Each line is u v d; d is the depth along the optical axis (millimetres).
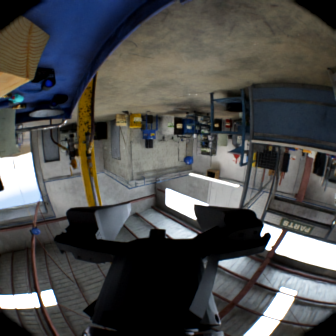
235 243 91
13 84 69
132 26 70
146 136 5528
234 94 2216
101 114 4492
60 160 6524
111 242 95
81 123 779
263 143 1624
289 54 563
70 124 6096
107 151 7401
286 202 1633
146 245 66
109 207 120
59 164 6524
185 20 475
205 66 1264
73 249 81
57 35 68
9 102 201
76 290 3579
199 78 1666
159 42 801
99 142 7805
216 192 7293
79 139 802
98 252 81
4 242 3970
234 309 2760
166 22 508
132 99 2879
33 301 1695
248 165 2042
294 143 1341
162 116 5587
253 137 1842
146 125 5256
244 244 91
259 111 1596
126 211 157
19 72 59
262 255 5404
